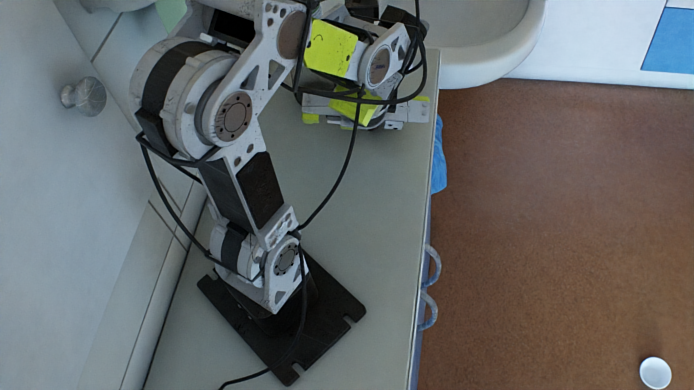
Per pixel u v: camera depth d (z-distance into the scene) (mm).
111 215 506
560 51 1771
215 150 375
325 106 680
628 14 1594
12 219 379
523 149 1783
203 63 340
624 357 1365
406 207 694
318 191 725
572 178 1697
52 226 424
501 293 1512
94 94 420
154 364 614
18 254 387
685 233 1539
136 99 352
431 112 780
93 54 479
